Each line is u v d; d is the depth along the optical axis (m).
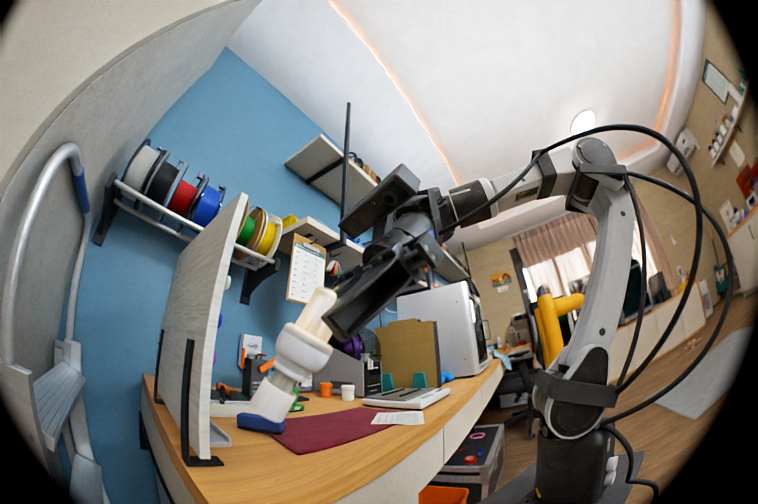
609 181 0.177
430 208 0.280
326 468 0.170
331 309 0.163
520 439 1.008
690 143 0.871
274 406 0.122
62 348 0.165
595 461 0.052
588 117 1.517
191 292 0.252
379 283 0.205
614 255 0.154
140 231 0.521
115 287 0.400
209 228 0.311
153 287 0.506
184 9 0.281
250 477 0.121
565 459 0.079
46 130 0.087
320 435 0.276
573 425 0.092
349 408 0.489
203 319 0.188
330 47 1.164
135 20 0.185
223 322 0.662
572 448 0.081
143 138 0.572
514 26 1.086
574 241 2.482
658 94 1.007
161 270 0.547
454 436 0.394
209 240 0.282
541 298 0.822
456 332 0.937
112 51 0.157
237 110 1.032
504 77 1.436
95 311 0.320
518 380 1.321
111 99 0.224
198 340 0.178
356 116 1.588
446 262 2.433
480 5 1.016
